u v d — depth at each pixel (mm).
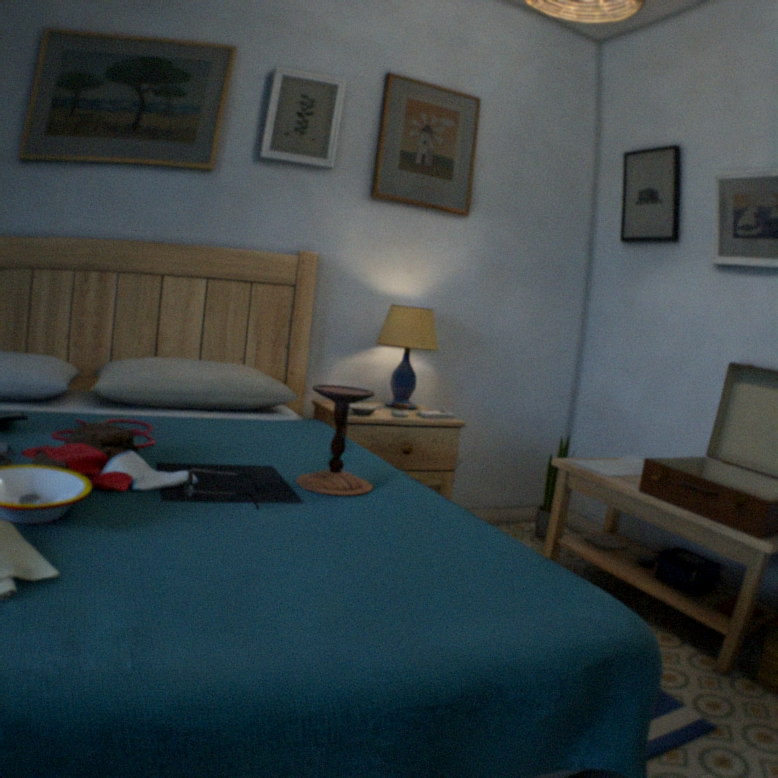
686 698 1490
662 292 2575
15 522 788
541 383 3026
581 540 2478
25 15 1773
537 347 2978
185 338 2276
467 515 1119
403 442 2295
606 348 2919
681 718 1378
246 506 1054
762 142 1977
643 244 2674
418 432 2312
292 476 1283
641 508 2055
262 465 1341
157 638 581
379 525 1041
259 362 2410
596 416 2974
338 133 2398
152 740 447
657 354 2609
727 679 1577
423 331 2434
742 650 1760
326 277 2502
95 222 2089
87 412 1680
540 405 3048
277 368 2443
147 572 735
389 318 2469
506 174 2740
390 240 2580
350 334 2589
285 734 497
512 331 2903
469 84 2580
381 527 1032
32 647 498
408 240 2612
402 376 2505
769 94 1913
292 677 541
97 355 2149
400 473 1376
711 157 2241
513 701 597
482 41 2560
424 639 655
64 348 2090
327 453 1523
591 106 2869
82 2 1844
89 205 2064
